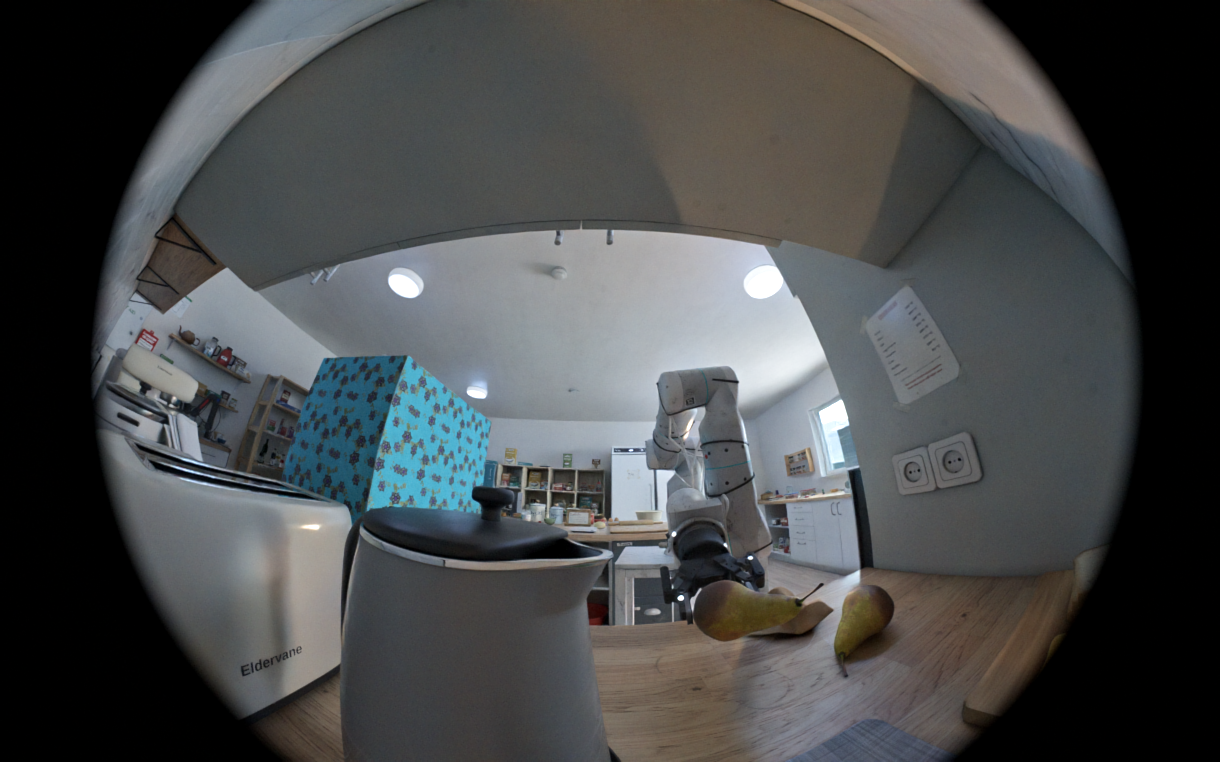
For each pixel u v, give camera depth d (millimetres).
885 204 250
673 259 1552
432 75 139
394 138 189
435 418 1538
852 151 200
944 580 154
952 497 204
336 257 329
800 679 121
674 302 1915
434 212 301
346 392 1142
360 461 960
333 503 165
